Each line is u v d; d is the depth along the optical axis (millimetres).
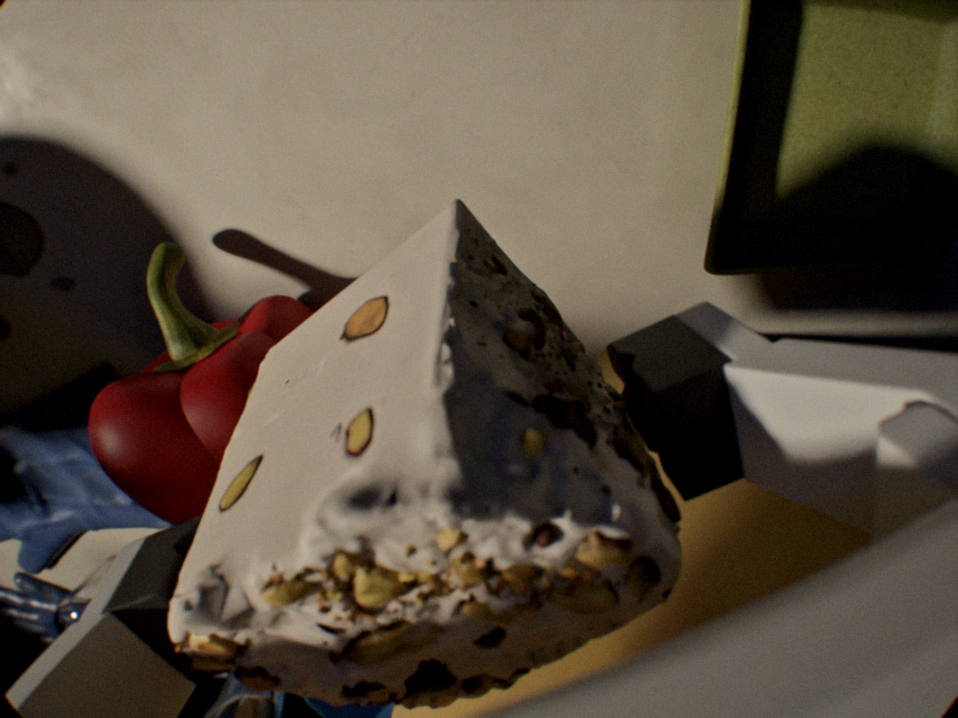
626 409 76
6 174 152
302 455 57
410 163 154
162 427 130
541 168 154
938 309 180
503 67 138
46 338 193
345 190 159
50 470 232
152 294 150
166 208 162
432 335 54
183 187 158
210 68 137
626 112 144
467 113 145
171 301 151
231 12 128
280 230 167
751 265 151
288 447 61
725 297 180
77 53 132
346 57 136
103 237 167
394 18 130
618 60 136
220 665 57
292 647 56
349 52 135
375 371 58
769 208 154
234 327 157
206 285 179
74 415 207
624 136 148
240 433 78
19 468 231
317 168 155
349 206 162
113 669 57
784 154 144
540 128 147
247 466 66
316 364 73
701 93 140
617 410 76
